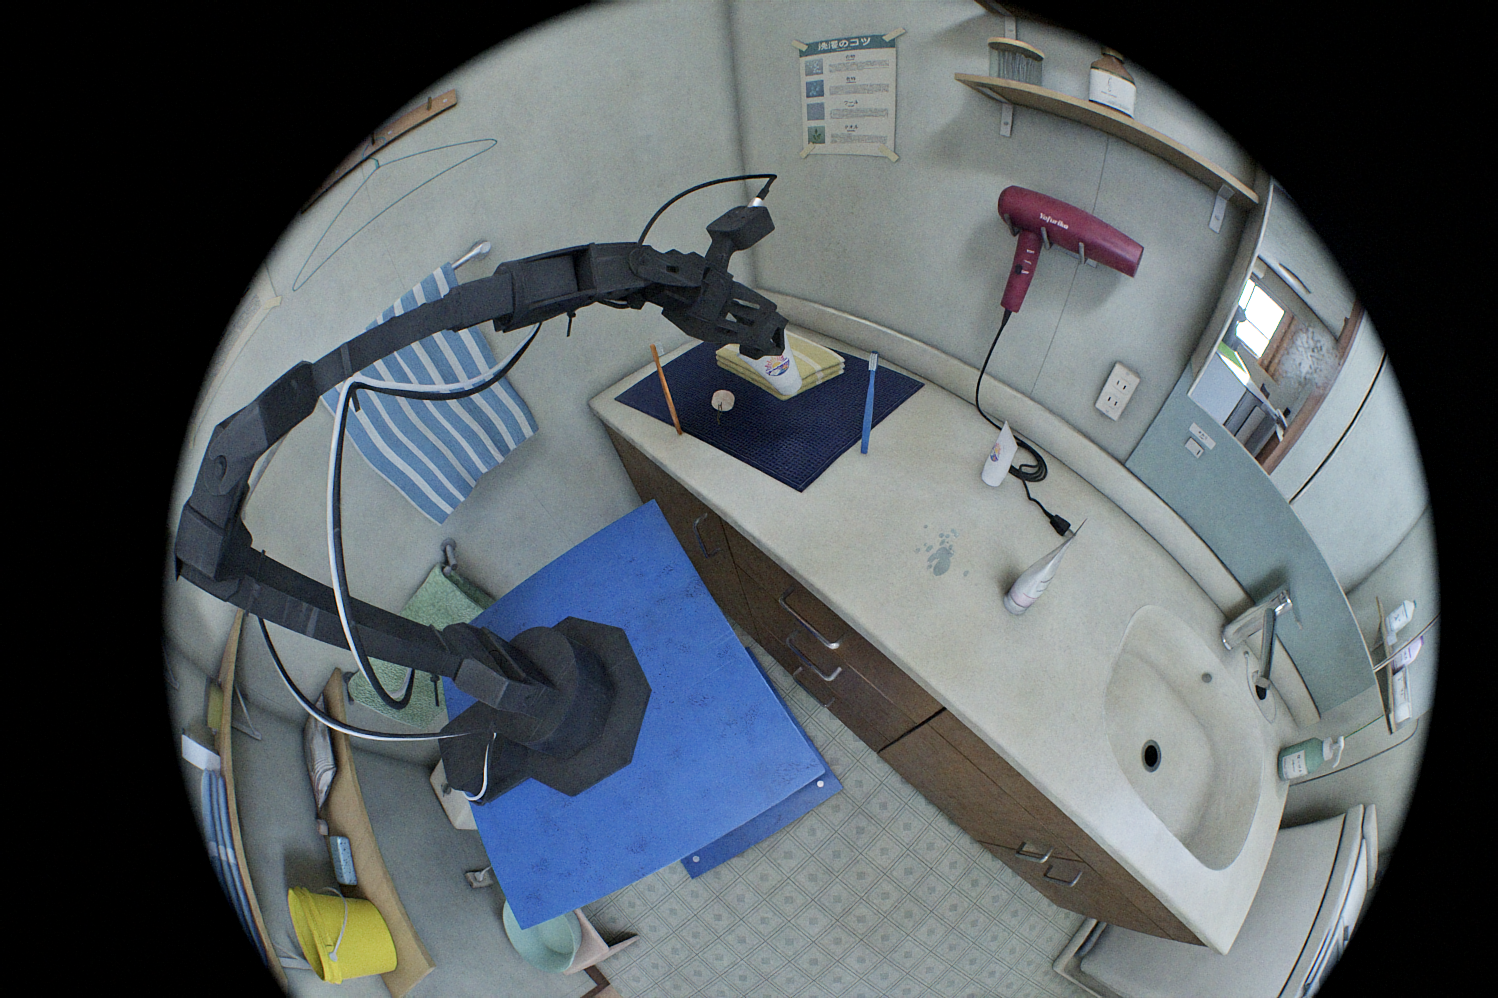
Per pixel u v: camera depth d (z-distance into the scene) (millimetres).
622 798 363
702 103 294
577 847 337
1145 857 316
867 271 595
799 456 599
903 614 480
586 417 760
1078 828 405
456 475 513
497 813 347
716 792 367
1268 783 303
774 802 362
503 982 483
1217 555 424
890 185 401
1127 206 184
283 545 260
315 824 283
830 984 826
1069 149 164
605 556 494
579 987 685
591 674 365
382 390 100
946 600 487
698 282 244
